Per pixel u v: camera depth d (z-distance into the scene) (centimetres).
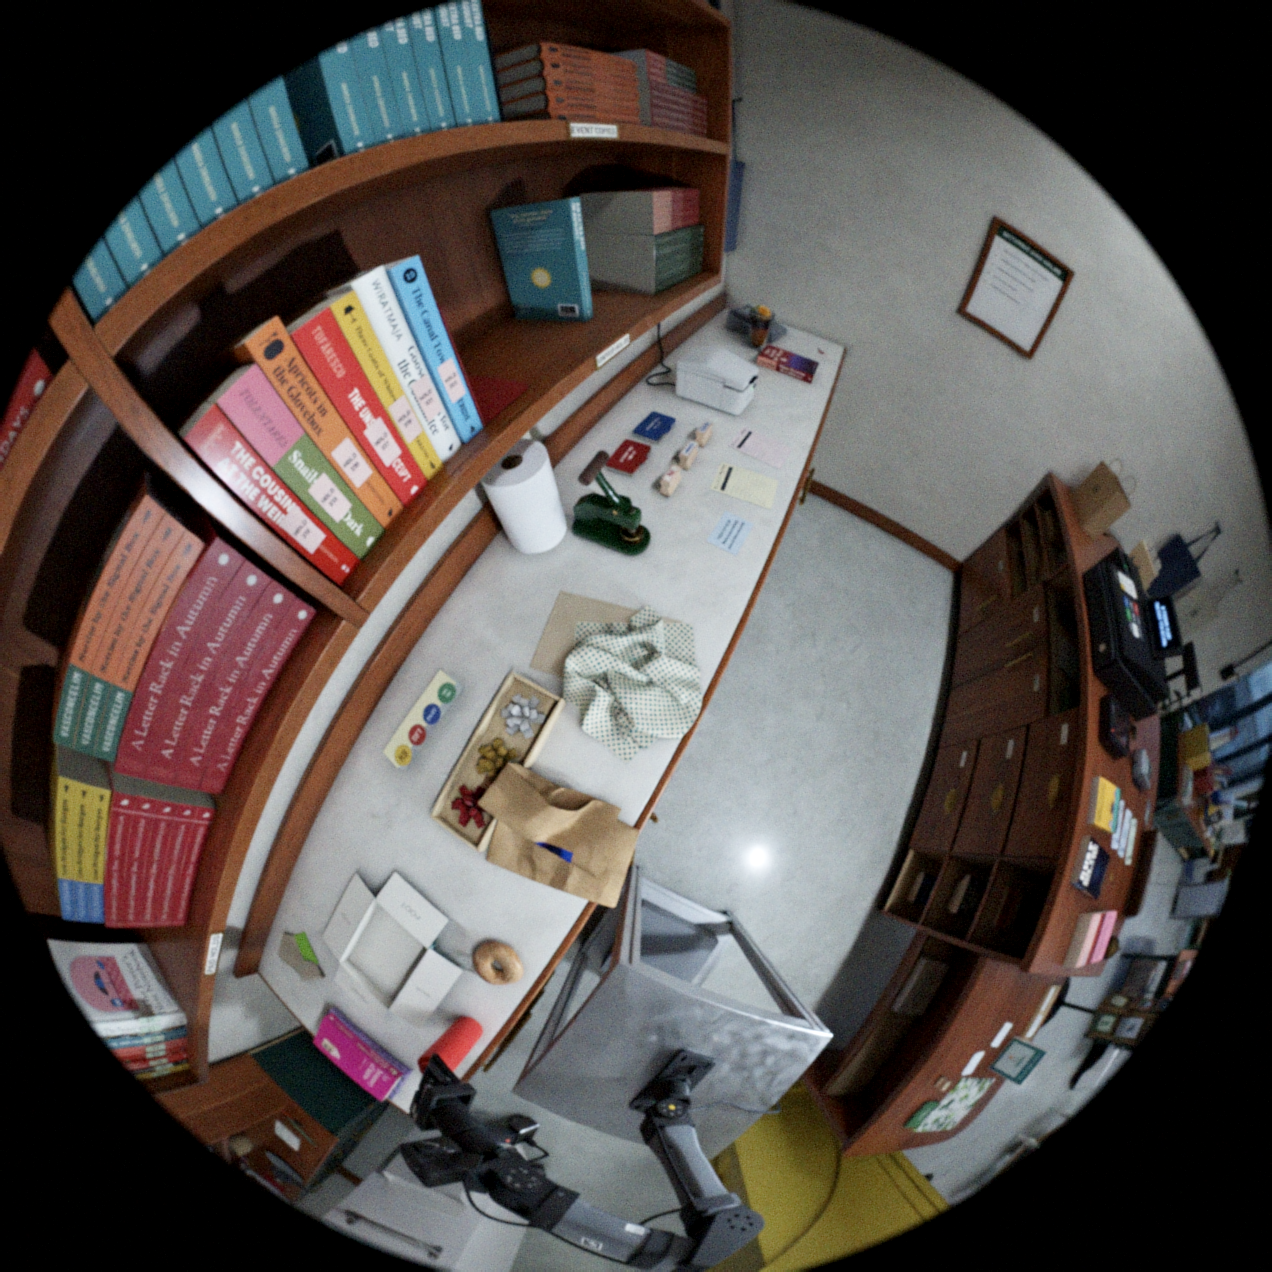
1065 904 35.0
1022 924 53.9
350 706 60.5
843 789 136.8
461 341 46.5
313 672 27.9
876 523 183.5
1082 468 73.3
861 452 154.4
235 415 14.2
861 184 49.5
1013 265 38.3
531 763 61.7
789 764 143.0
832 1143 37.0
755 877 126.9
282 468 19.9
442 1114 18.9
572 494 84.5
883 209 54.1
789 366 99.7
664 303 50.1
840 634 162.6
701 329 117.1
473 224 32.4
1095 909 29.8
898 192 44.4
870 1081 53.2
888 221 57.3
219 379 15.7
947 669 151.8
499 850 56.4
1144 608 43.5
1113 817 37.0
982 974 44.1
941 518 152.6
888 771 137.4
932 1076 32.0
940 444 122.6
